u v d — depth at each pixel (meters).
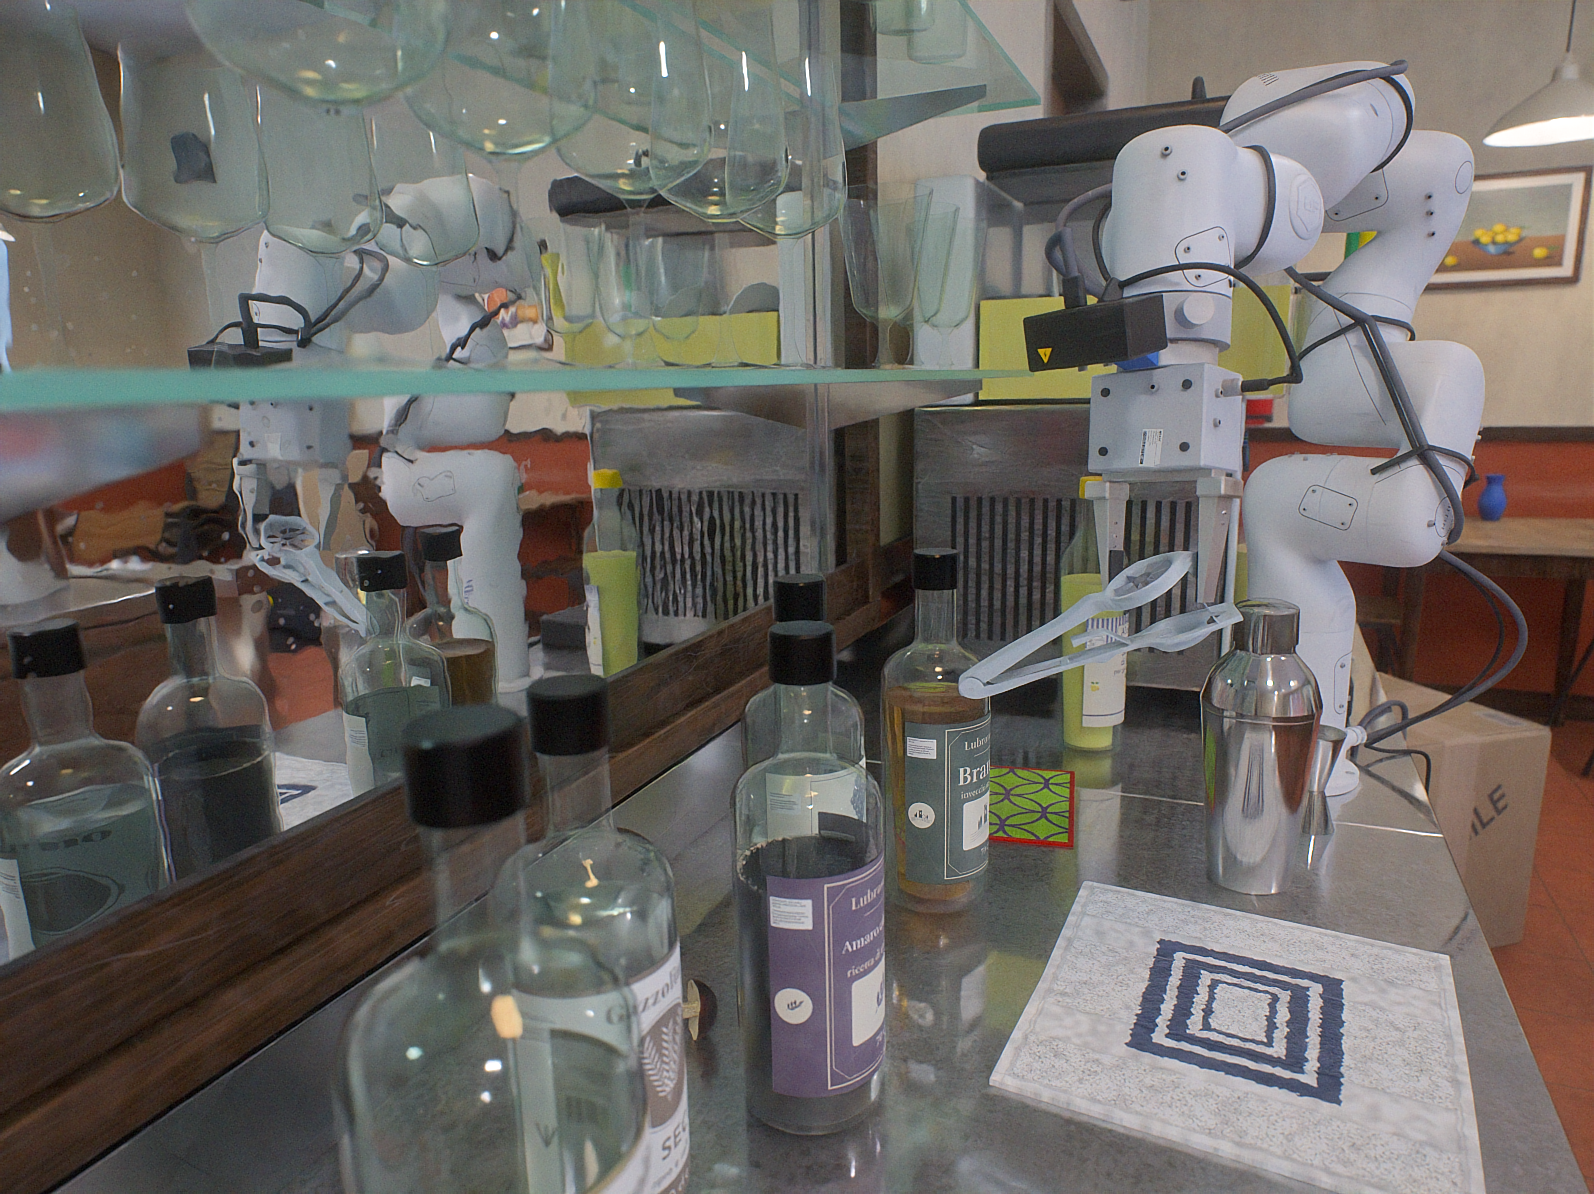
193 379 0.237
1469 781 2.204
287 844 0.519
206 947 0.481
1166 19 3.883
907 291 1.425
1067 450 1.212
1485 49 3.525
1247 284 0.596
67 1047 0.425
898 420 1.423
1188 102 1.099
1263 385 0.619
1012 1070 0.592
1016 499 1.246
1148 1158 0.529
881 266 1.320
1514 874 2.298
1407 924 0.745
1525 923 2.438
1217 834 0.798
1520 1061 0.595
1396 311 0.938
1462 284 3.667
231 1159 0.493
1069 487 1.219
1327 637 0.952
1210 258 0.627
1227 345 0.649
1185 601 1.192
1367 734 1.069
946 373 0.817
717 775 0.939
